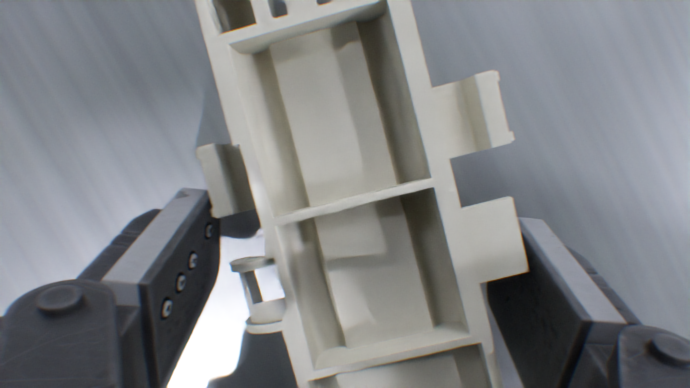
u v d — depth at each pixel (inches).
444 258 3.60
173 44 4.25
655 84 4.10
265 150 3.61
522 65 4.13
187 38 4.24
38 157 4.47
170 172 4.42
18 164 4.48
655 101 4.12
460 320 3.62
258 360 4.65
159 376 2.83
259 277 4.53
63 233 4.56
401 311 3.60
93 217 4.52
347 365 3.37
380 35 3.57
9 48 4.33
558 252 3.32
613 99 4.13
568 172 4.24
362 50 3.49
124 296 2.58
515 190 4.29
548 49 4.10
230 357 4.66
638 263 4.33
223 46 3.28
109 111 4.37
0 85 4.38
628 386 2.11
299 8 3.23
